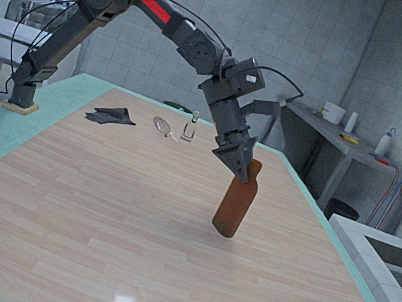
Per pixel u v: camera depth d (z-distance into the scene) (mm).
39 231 447
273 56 2985
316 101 3111
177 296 444
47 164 624
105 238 499
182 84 3087
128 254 487
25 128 723
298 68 3014
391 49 2469
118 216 569
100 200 591
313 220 910
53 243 438
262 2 2827
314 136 3225
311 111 2608
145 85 3094
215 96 615
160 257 511
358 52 2941
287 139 3240
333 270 678
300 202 1008
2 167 545
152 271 473
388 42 2542
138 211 610
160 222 606
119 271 445
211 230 651
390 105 2283
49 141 715
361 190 2303
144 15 2885
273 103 577
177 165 892
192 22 659
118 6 675
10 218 441
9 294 325
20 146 639
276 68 3020
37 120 790
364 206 2194
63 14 6406
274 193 990
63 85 1151
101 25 712
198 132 1279
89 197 585
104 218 546
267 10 2850
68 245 448
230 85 603
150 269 476
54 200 530
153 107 1359
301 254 696
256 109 590
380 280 781
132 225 561
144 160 835
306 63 2996
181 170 871
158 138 1031
